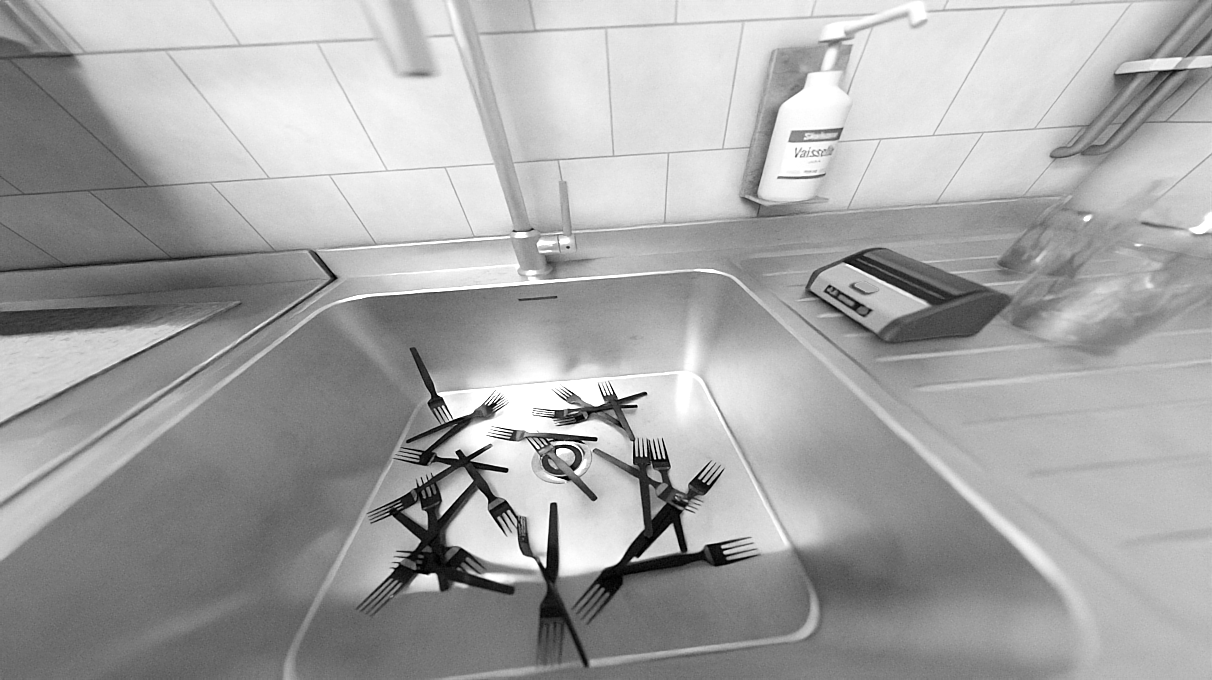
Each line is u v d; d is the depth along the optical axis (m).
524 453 0.520
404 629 0.343
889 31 0.383
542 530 0.420
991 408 0.253
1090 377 0.275
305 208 0.472
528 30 0.356
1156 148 0.475
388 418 0.538
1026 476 0.206
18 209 0.440
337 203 0.470
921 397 0.266
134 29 0.331
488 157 0.444
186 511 0.278
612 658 0.317
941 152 0.493
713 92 0.412
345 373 0.470
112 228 0.469
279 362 0.379
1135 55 0.423
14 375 0.343
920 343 0.325
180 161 0.416
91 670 0.217
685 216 0.532
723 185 0.500
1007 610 0.175
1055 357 0.298
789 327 0.353
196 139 0.401
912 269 0.343
